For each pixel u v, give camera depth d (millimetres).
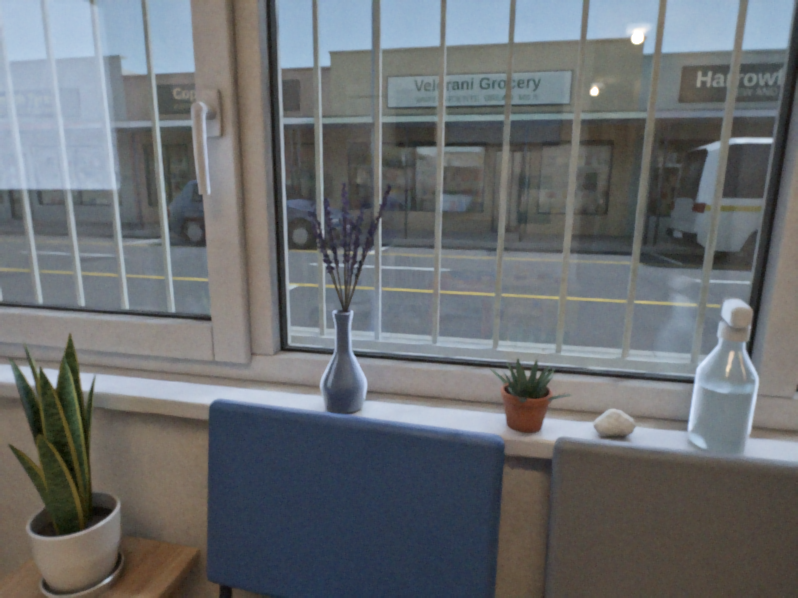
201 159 745
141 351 897
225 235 816
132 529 932
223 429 726
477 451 633
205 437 854
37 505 971
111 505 816
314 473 693
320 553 699
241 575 735
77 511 740
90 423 776
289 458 702
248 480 721
